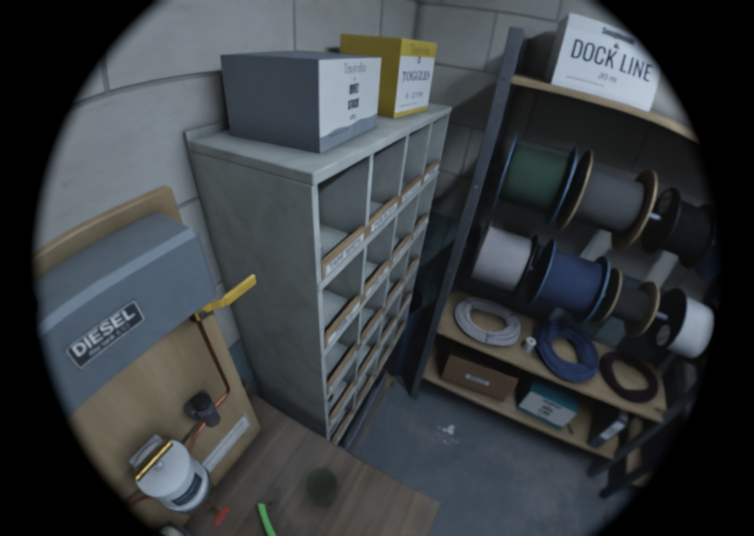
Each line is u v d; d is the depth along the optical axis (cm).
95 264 29.3
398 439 174.3
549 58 102.3
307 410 93.9
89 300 26.4
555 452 171.3
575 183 105.6
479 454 169.8
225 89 49.7
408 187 86.4
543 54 102.6
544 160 100.6
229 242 62.8
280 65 43.7
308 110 46.2
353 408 120.3
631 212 92.1
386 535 69.9
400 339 171.1
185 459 45.9
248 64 45.5
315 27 70.3
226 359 63.7
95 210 42.3
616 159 109.1
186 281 37.1
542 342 143.1
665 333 107.8
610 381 130.6
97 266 29.1
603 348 149.5
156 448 46.2
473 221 147.3
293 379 85.4
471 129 130.0
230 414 71.3
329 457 84.4
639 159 104.8
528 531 137.0
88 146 37.9
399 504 76.0
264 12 56.0
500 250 123.8
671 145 95.9
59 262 29.3
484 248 125.7
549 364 135.6
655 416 118.0
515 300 165.3
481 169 101.2
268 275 62.4
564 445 174.8
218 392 64.5
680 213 86.2
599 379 134.2
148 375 46.1
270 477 78.4
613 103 73.7
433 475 159.5
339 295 85.2
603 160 111.7
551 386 155.0
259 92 47.6
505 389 161.0
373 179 81.7
